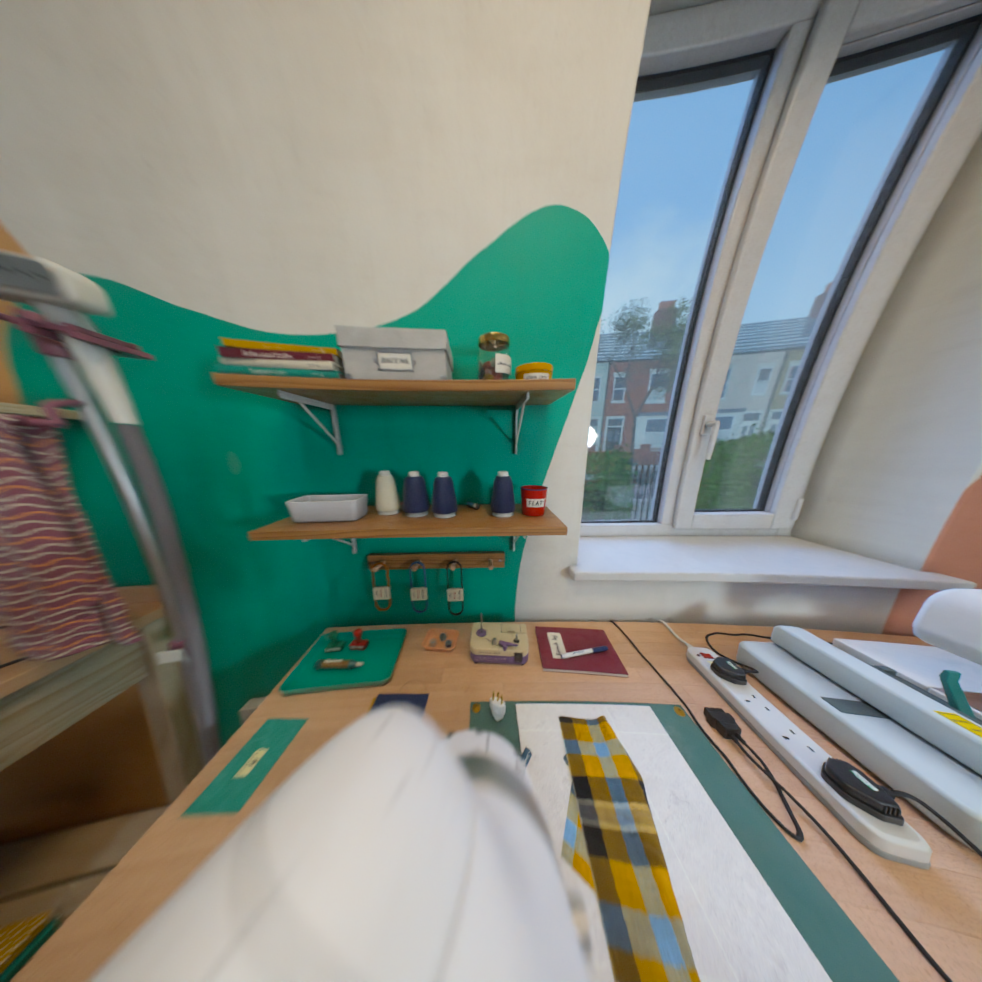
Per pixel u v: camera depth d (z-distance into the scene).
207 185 0.589
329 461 0.720
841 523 0.942
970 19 0.781
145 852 0.431
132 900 0.398
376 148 0.573
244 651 0.864
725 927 0.358
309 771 0.075
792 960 0.349
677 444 0.970
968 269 0.788
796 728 0.532
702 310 0.884
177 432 0.700
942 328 0.804
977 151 0.812
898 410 0.848
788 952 0.353
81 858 0.849
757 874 0.393
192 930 0.056
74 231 0.611
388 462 0.722
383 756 0.075
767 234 0.814
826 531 0.974
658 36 0.743
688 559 0.853
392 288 0.624
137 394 0.679
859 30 0.747
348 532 0.540
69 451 0.711
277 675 0.889
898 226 0.824
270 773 0.489
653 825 0.410
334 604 0.830
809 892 0.391
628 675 0.649
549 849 0.111
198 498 0.741
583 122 0.569
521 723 0.536
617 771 0.459
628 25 0.548
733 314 0.856
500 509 0.607
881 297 0.860
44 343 0.496
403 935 0.057
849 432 0.927
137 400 0.682
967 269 0.789
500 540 0.784
